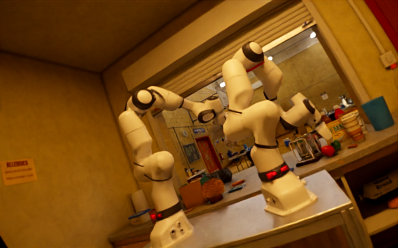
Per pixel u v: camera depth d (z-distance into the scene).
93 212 1.419
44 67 1.573
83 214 1.346
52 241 1.083
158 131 1.870
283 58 18.295
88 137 1.687
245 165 9.817
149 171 0.925
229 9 1.505
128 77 1.808
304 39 17.717
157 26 1.863
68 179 1.371
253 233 0.633
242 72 0.885
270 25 1.543
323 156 1.120
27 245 0.941
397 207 0.937
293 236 0.583
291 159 1.459
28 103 1.336
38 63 1.535
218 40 1.631
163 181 0.922
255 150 0.787
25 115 1.283
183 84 1.775
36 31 1.301
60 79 1.674
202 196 1.305
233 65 0.898
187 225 0.900
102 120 1.910
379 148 0.874
